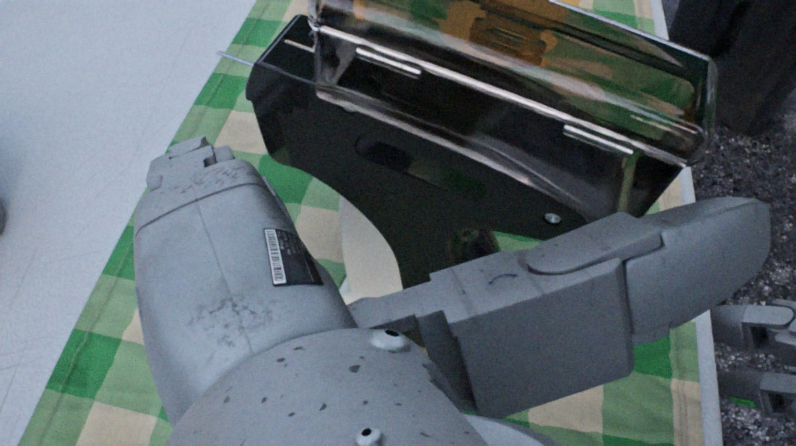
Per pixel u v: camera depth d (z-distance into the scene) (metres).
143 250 0.117
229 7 0.437
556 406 0.260
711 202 0.125
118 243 0.310
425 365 0.083
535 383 0.117
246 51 0.404
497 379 0.116
